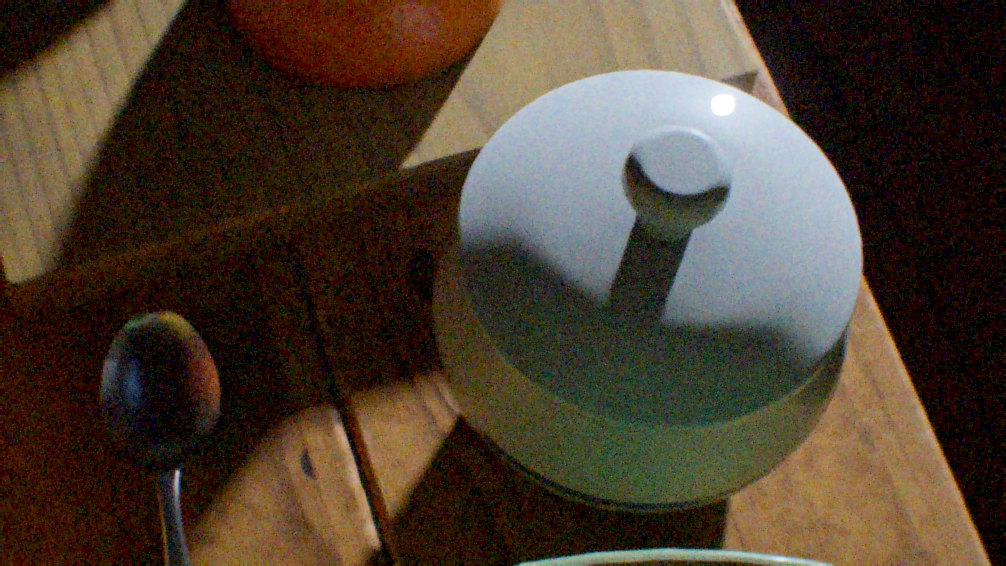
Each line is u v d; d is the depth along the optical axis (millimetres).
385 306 418
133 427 396
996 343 1453
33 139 414
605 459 345
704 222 323
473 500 396
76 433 398
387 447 401
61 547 385
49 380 404
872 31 1599
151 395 402
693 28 439
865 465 405
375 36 412
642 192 319
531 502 397
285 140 417
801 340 337
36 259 399
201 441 393
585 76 430
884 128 1548
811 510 399
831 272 344
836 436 408
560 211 342
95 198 407
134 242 402
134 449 392
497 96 426
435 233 428
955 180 1527
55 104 419
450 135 420
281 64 424
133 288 416
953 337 1455
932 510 400
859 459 405
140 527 389
